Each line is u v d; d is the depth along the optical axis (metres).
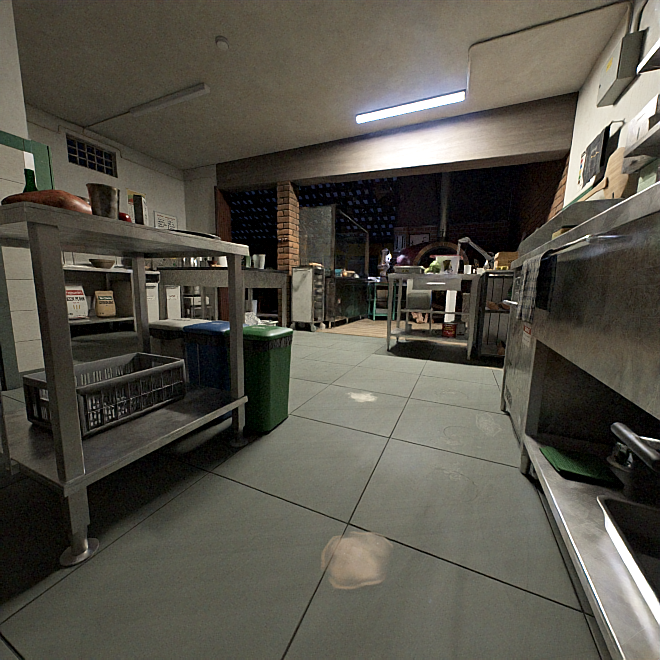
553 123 3.112
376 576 0.724
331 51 2.558
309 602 0.663
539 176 4.384
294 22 2.286
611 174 1.964
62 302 0.680
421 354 3.160
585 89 2.820
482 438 1.406
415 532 0.857
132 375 1.026
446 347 3.561
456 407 1.768
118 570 0.726
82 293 3.762
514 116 3.240
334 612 0.643
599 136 2.198
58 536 0.819
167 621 0.619
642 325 0.433
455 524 0.889
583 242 0.505
